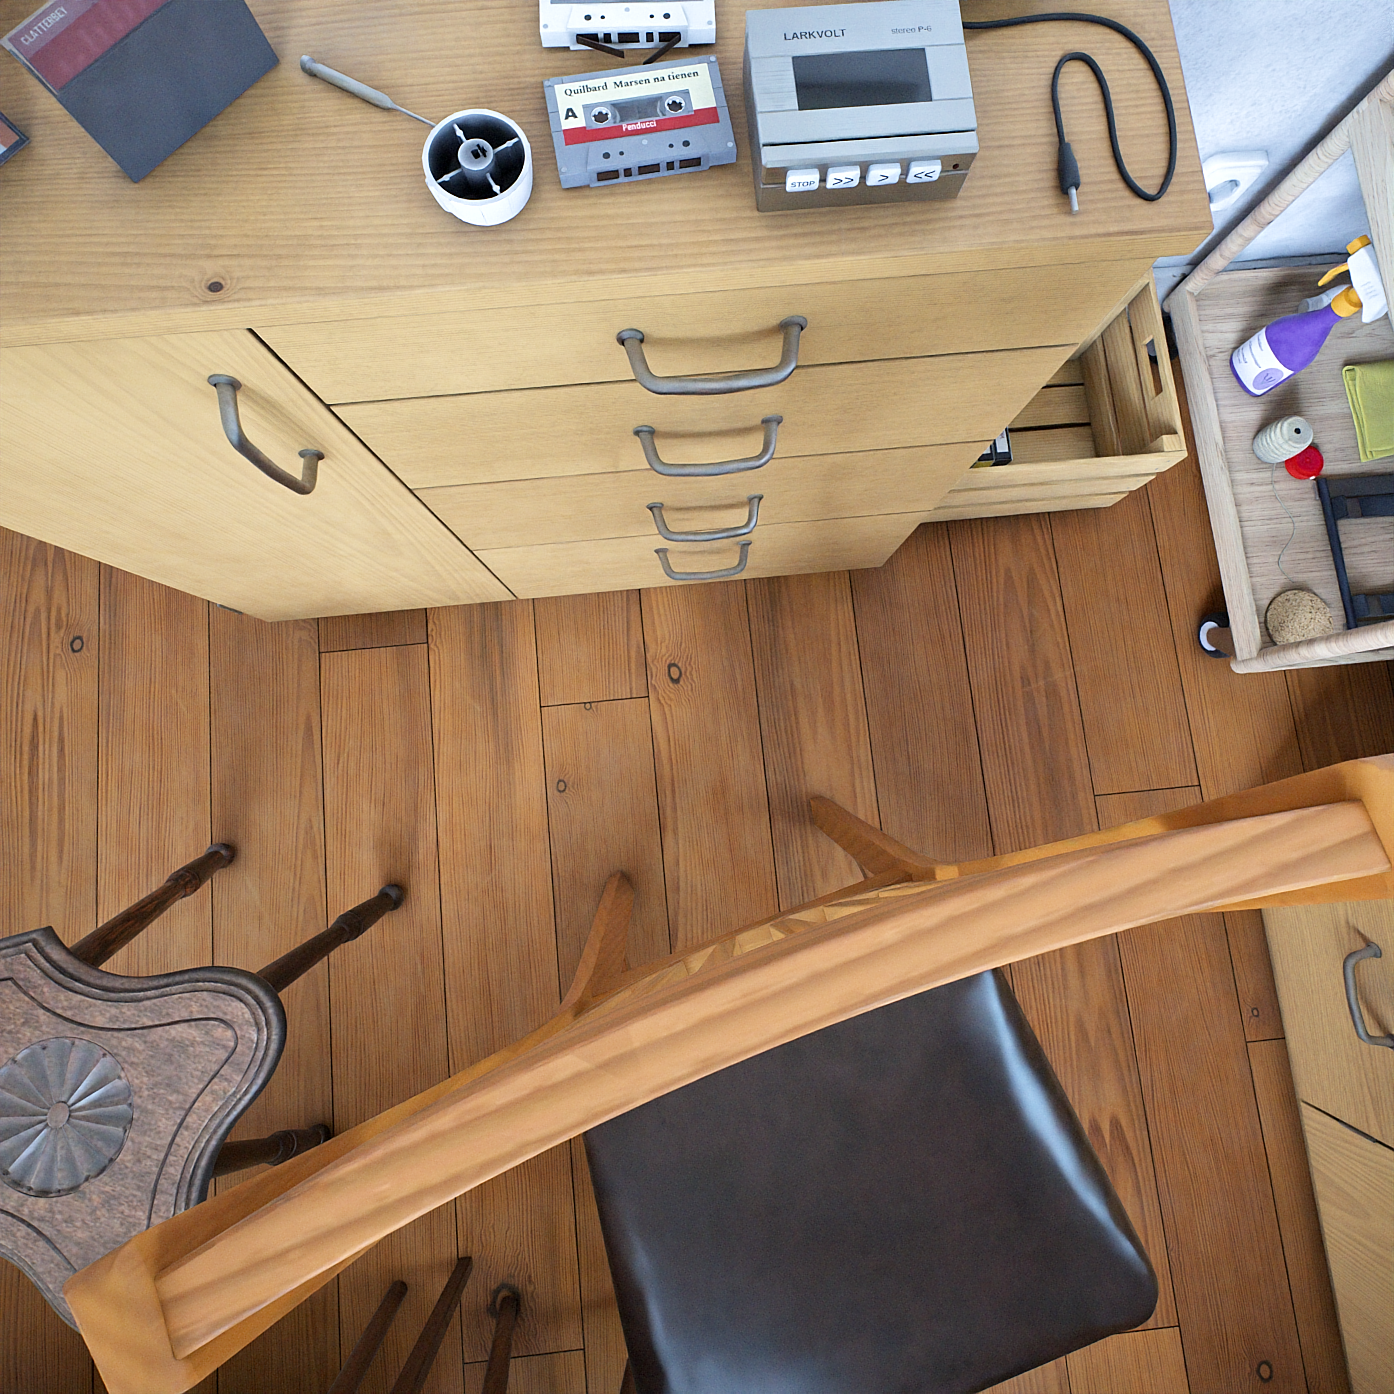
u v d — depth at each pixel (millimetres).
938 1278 600
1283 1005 1040
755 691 1159
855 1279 599
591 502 749
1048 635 1178
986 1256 603
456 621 1165
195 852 1114
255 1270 214
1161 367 1023
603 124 400
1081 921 232
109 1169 680
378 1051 1083
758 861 1126
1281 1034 1108
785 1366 590
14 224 398
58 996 698
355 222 401
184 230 399
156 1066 692
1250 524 1075
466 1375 1032
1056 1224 609
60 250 396
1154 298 1028
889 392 582
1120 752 1157
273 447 574
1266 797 275
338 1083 1077
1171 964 1118
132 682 1145
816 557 1029
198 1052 694
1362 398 1092
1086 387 1207
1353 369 1102
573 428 590
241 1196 254
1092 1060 1098
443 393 521
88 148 404
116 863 1110
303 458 586
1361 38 772
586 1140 627
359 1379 890
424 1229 1054
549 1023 560
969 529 1198
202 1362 215
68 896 1103
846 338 501
